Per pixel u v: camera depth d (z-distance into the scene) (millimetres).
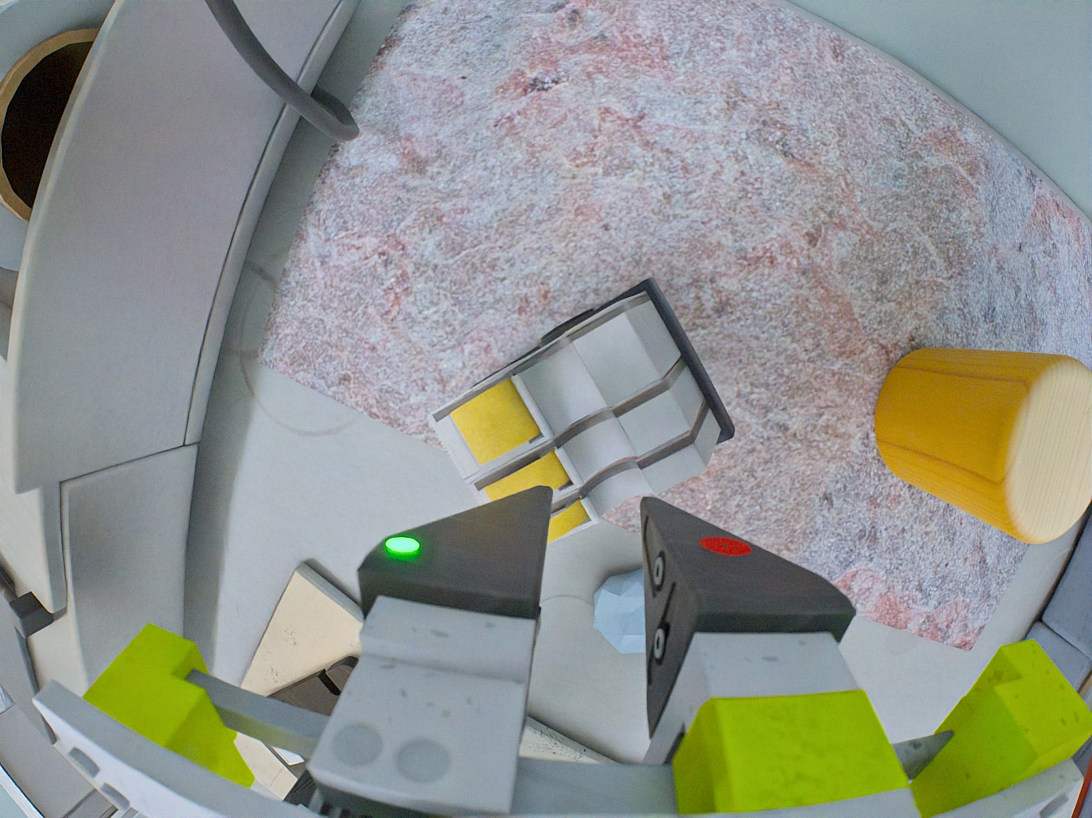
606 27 191
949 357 159
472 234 212
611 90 196
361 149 213
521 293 213
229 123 162
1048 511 105
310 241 222
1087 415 99
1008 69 127
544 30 195
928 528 201
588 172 202
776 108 187
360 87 209
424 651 57
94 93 95
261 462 243
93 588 168
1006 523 114
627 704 235
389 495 235
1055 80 109
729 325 203
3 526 138
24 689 176
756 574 73
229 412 242
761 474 210
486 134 205
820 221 192
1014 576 198
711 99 190
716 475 212
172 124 134
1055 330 176
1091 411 99
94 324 138
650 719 75
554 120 201
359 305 223
